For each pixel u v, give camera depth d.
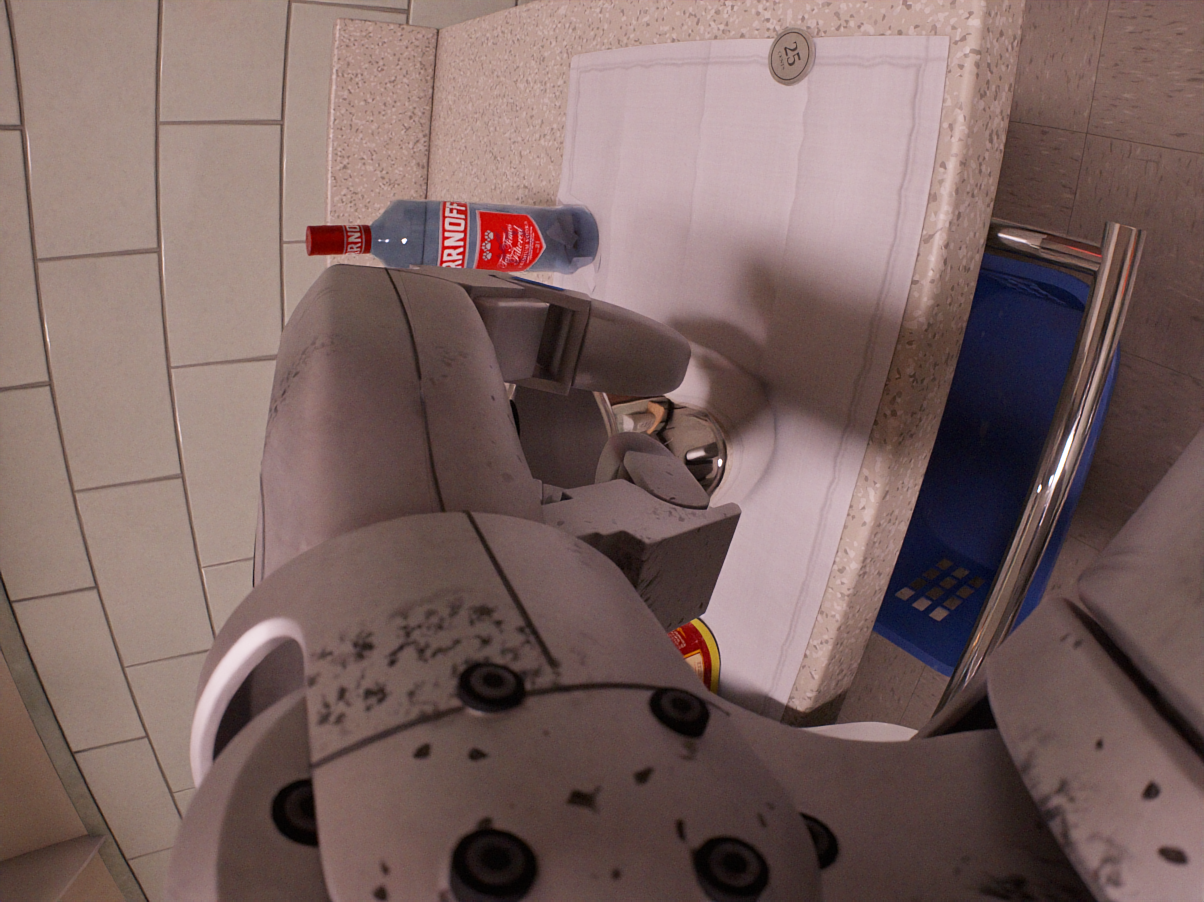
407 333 0.102
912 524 1.175
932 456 1.160
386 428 0.087
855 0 0.222
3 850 0.559
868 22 0.220
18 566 0.488
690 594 0.139
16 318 0.430
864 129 0.231
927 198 0.216
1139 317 0.832
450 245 0.326
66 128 0.404
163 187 0.465
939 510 1.163
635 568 0.120
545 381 0.180
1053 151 0.895
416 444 0.087
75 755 0.572
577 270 0.382
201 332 0.527
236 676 0.060
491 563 0.064
